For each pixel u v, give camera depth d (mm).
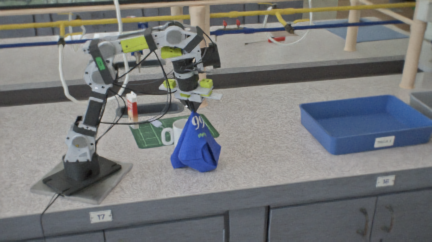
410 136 1708
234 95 2156
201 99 1438
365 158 1658
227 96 2147
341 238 1723
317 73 2595
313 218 1652
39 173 1585
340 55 2645
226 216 1596
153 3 1820
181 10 2424
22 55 2679
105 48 1311
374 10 7149
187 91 1424
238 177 1556
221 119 1938
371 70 2654
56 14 4135
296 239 1681
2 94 2307
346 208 1661
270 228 1627
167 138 1791
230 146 1739
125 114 2057
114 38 1368
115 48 1323
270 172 1581
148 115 1969
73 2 1763
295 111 2002
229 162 1640
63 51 2738
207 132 1565
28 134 1832
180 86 1421
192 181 1536
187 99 1462
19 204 1432
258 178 1550
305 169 1597
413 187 1678
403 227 1760
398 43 2835
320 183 1554
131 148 1730
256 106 2049
